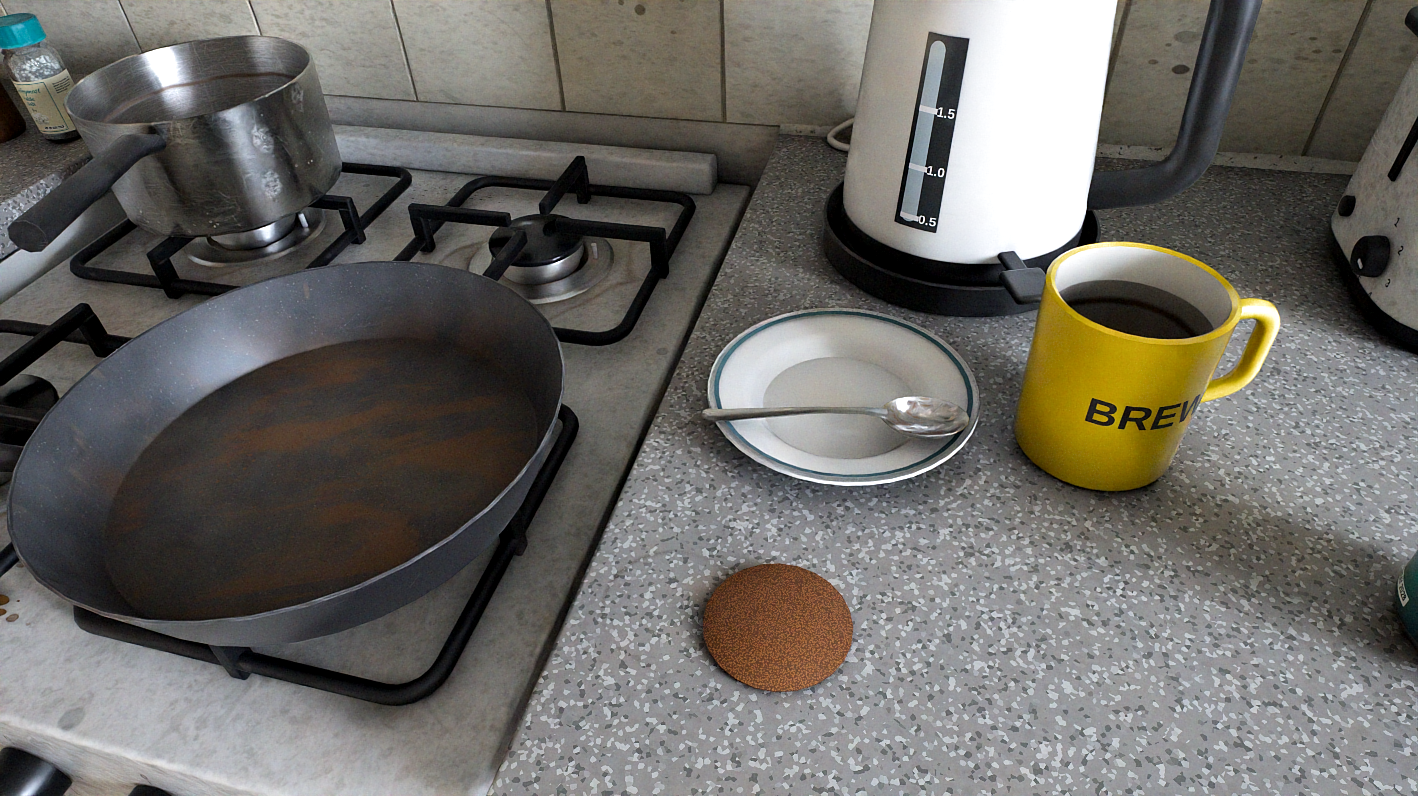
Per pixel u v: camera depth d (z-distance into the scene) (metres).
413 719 0.417
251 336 0.548
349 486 0.471
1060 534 0.417
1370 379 0.488
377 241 0.754
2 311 0.698
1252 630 0.374
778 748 0.344
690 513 0.437
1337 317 0.531
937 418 0.452
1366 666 0.359
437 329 0.563
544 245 0.687
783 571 0.402
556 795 0.334
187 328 0.525
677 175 0.781
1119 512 0.425
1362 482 0.433
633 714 0.357
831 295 0.573
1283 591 0.387
